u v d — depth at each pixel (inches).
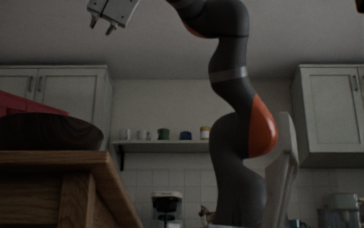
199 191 126.02
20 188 31.69
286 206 42.72
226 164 63.19
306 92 123.20
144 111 136.09
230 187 61.22
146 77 139.06
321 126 119.51
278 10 108.93
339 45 122.48
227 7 62.52
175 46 123.37
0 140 33.60
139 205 124.55
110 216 42.76
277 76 138.04
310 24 113.96
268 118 64.16
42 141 32.70
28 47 124.23
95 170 31.46
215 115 135.20
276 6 107.56
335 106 121.72
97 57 128.72
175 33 117.83
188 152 130.30
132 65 132.62
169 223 107.22
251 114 63.55
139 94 138.36
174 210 113.73
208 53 126.48
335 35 118.24
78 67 127.34
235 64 63.85
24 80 126.38
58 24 114.55
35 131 32.64
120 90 139.00
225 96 64.65
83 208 30.51
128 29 116.34
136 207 124.34
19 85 125.79
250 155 64.76
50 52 126.47
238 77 64.07
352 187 125.94
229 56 63.51
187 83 139.58
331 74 125.25
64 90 124.95
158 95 138.12
